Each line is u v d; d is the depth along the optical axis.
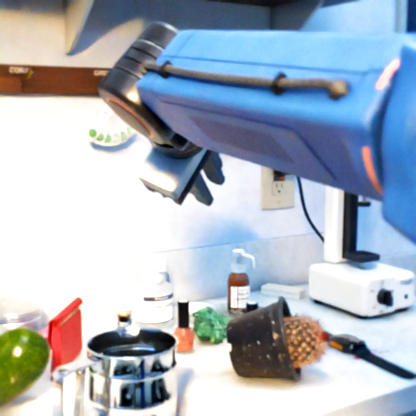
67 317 0.904
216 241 1.280
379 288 1.132
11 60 1.042
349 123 0.341
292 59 0.413
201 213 1.255
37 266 1.091
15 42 1.042
